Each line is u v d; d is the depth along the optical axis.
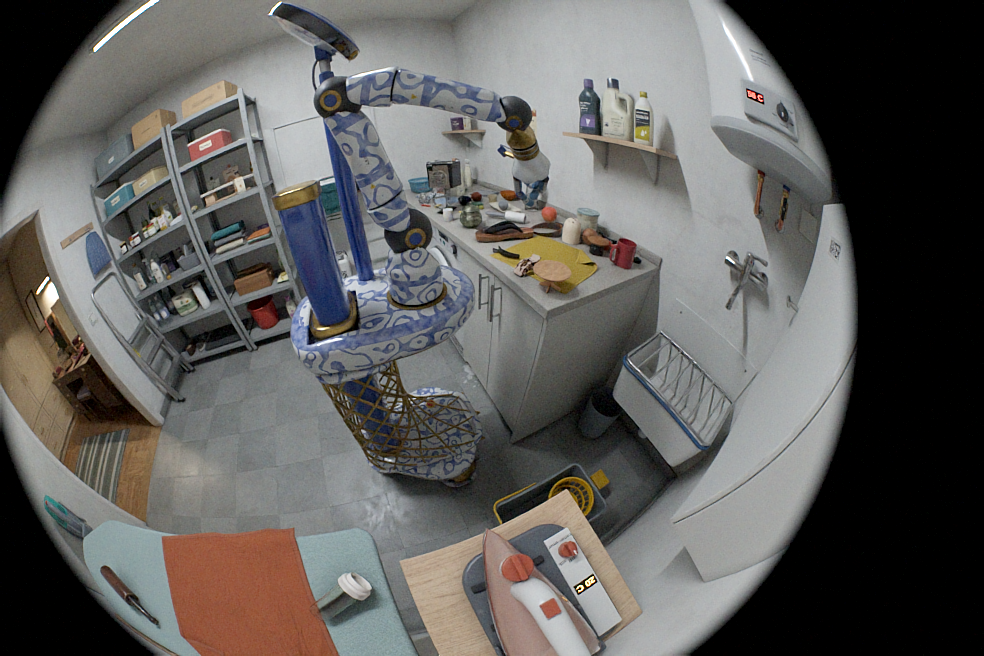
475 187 2.021
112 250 1.092
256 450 1.319
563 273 0.727
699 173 0.510
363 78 0.337
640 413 0.765
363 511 1.048
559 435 1.247
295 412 1.553
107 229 1.047
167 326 1.665
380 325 0.624
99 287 0.973
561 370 0.980
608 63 0.606
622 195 0.918
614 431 1.176
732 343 0.532
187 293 1.696
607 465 1.035
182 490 1.003
